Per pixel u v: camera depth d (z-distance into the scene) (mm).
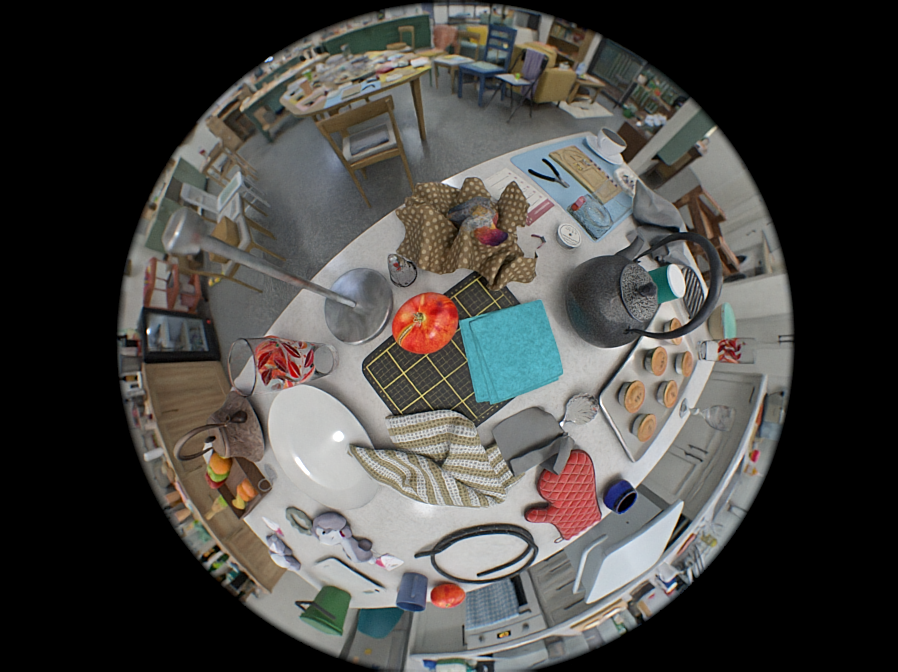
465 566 294
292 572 657
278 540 278
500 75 850
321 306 314
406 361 308
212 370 1053
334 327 300
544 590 561
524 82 846
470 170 323
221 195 815
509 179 322
